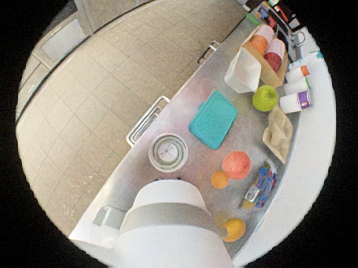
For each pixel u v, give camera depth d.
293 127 0.444
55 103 0.976
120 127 1.154
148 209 0.065
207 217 0.067
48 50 0.723
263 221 0.307
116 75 1.206
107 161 1.072
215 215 0.312
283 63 0.458
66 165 0.936
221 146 0.346
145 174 0.282
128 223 0.058
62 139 0.961
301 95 0.358
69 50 0.976
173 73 1.382
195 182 0.311
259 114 0.411
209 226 0.058
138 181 0.275
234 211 0.331
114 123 1.142
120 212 0.242
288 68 0.572
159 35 1.414
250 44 0.364
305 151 0.338
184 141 0.295
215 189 0.324
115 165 1.088
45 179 0.821
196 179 0.313
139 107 1.230
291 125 0.432
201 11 1.727
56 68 1.005
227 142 0.354
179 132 0.319
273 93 0.327
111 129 1.127
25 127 0.809
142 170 0.281
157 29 1.421
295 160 0.362
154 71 1.325
